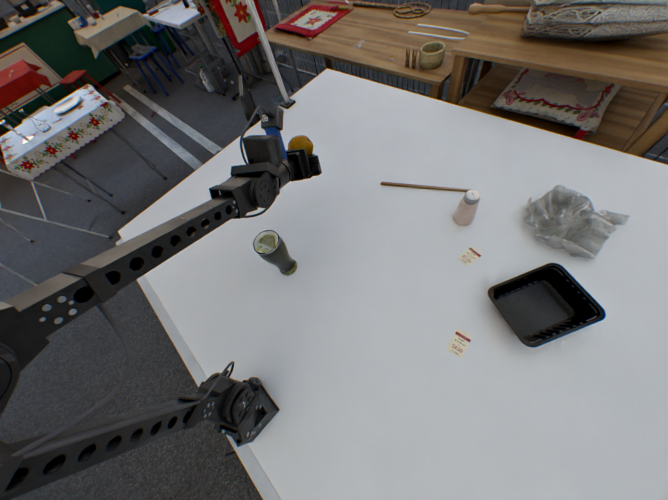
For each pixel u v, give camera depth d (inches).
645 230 24.85
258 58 119.25
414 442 20.60
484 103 45.29
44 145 68.00
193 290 32.37
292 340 26.67
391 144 37.95
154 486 49.31
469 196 25.82
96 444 10.54
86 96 77.06
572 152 30.86
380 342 24.81
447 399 21.53
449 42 47.23
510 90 41.81
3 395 7.20
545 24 32.36
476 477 18.88
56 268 85.95
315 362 25.14
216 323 29.43
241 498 45.67
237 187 16.69
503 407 20.53
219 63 131.48
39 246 93.79
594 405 19.48
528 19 32.92
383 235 30.60
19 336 8.01
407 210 31.65
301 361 25.45
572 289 22.35
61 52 142.80
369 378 23.49
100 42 118.40
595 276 23.78
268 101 110.78
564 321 22.40
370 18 58.94
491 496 18.26
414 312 25.53
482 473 18.92
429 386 22.24
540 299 23.76
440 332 24.15
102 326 70.36
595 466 17.93
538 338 21.11
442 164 34.09
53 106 78.65
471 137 35.38
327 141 41.33
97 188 104.84
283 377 25.06
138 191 97.93
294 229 33.84
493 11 36.29
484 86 47.51
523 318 23.29
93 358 65.99
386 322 25.61
